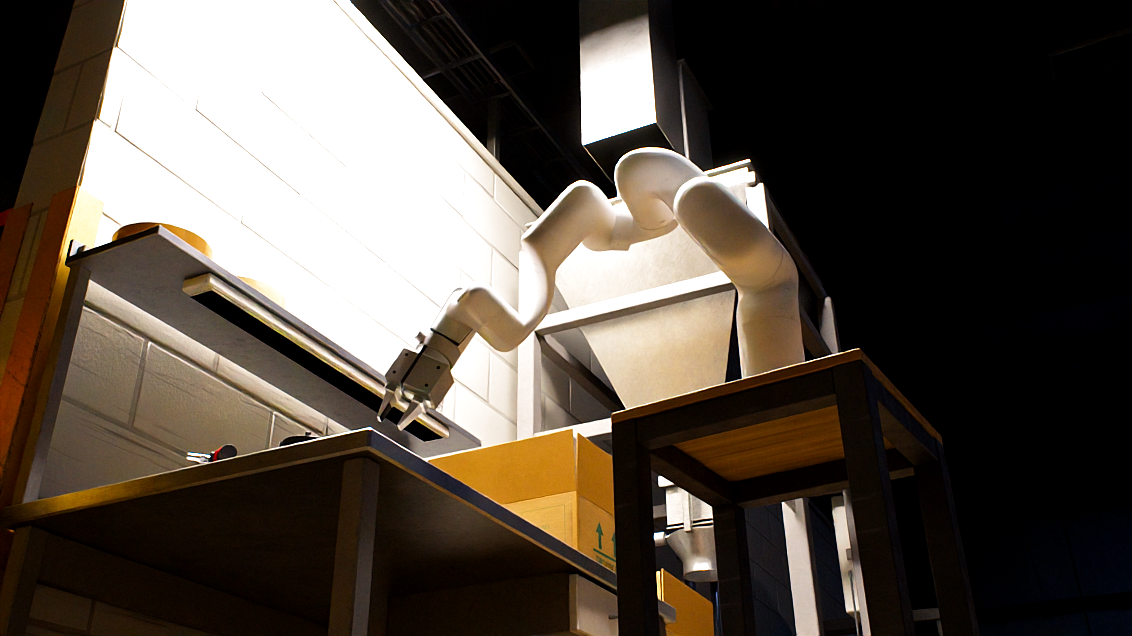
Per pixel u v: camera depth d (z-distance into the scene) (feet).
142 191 7.909
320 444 5.264
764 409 4.607
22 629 5.901
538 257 6.215
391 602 7.443
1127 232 46.179
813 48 38.484
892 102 40.615
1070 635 55.916
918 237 47.118
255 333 7.595
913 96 40.304
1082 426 60.009
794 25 37.705
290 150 9.694
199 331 7.801
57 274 7.009
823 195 44.954
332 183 10.183
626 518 4.759
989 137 41.879
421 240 11.441
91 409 7.028
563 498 7.743
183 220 8.225
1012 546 59.151
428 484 5.539
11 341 6.901
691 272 11.932
